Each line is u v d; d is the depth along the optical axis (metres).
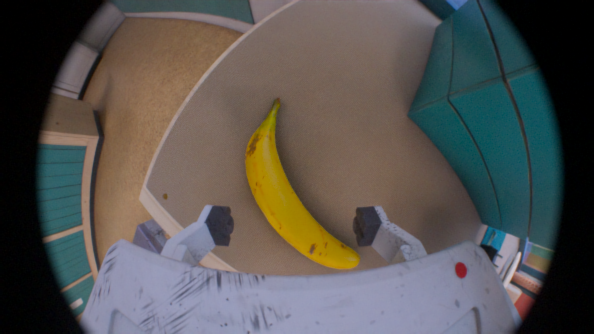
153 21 0.506
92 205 0.586
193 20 0.564
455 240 0.183
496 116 0.051
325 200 0.168
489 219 0.149
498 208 0.111
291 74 0.157
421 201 0.174
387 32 0.155
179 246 0.063
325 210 0.169
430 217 0.176
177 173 0.160
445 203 0.176
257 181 0.139
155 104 0.611
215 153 0.161
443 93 0.102
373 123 0.164
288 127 0.162
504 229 0.108
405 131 0.166
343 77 0.159
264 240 0.169
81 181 0.388
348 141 0.165
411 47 0.157
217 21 0.543
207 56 0.606
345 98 0.161
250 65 0.154
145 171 0.636
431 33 0.154
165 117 0.622
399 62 0.159
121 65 0.532
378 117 0.164
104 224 0.636
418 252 0.064
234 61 0.153
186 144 0.158
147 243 0.154
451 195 0.176
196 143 0.159
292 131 0.162
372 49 0.157
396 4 0.147
